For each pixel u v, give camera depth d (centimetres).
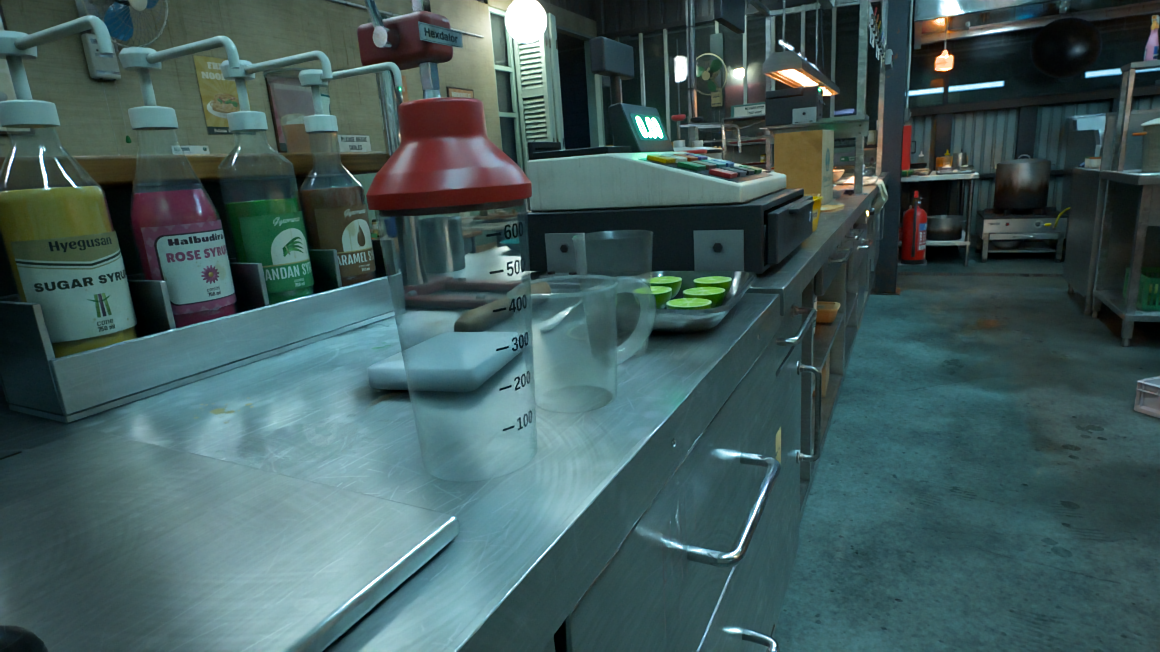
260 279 66.5
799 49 898.5
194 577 27.3
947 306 425.1
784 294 84.2
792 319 121.6
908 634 142.6
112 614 25.2
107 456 41.0
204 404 53.9
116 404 54.4
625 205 100.8
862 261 315.1
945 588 156.5
